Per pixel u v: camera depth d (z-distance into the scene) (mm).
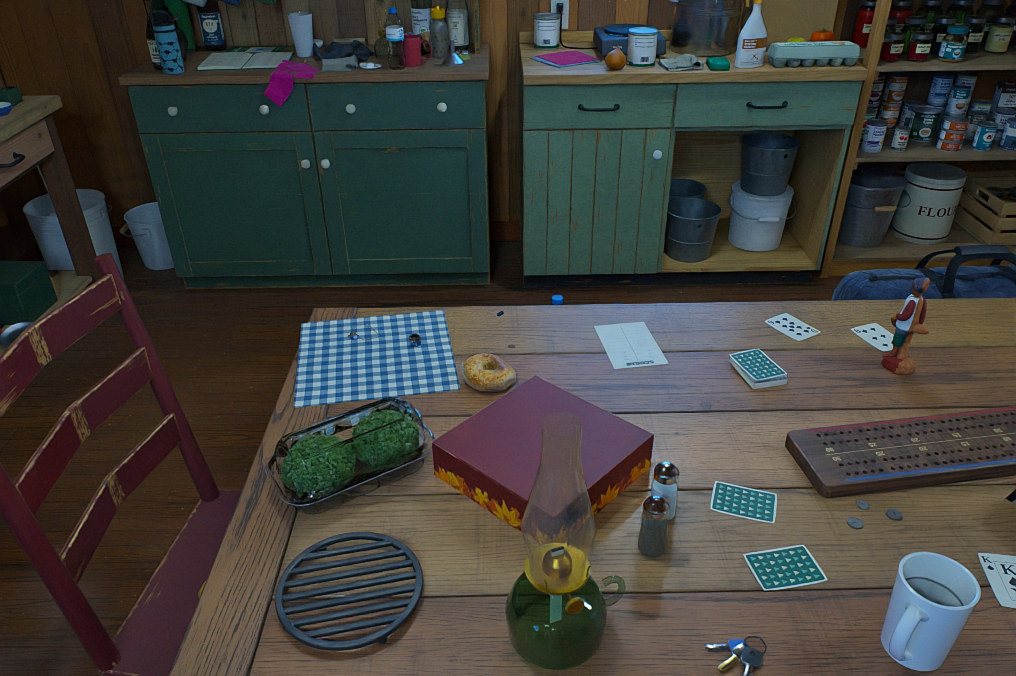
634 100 2799
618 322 1536
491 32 3171
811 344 1461
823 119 2845
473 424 1166
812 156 3195
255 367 2784
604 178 2951
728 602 965
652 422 1268
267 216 3064
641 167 2930
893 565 1012
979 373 1376
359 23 3131
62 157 2783
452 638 925
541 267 3144
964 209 3512
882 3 2743
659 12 3140
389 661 900
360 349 1462
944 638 844
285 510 1108
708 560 1023
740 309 1574
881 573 1001
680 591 983
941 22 2955
